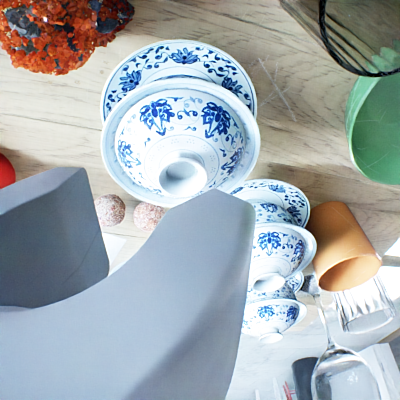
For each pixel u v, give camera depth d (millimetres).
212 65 227
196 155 194
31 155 283
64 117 261
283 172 320
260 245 271
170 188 198
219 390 97
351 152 242
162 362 55
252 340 2509
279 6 213
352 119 224
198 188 198
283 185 307
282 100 265
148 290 69
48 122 263
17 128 263
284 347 2698
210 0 208
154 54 216
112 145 206
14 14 131
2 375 51
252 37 228
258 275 277
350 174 328
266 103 266
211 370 78
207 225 94
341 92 263
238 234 91
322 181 332
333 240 314
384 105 265
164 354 56
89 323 61
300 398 2749
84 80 241
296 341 2624
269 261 276
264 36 228
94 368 54
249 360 2856
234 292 76
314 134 291
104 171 303
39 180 117
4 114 253
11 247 98
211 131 188
